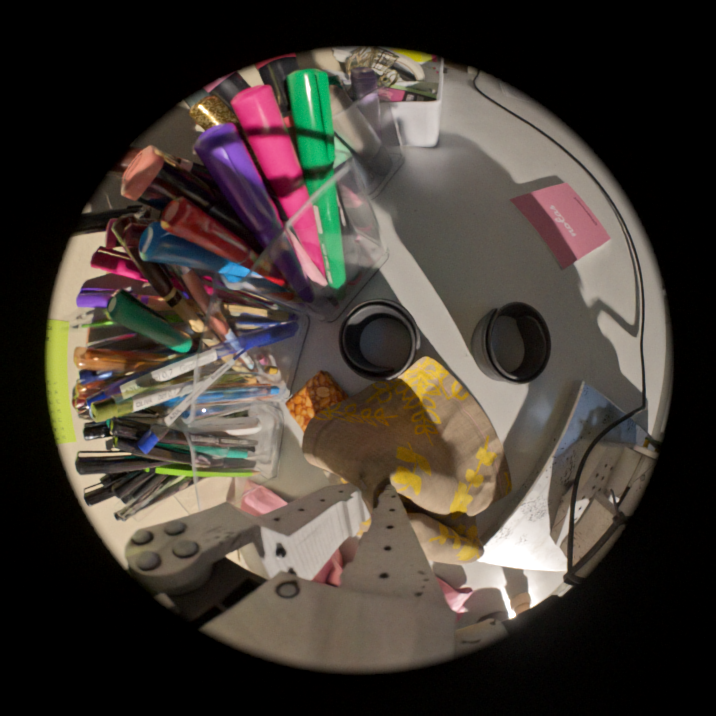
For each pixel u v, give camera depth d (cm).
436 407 13.7
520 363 12.1
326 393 14.6
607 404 8.1
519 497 10.7
